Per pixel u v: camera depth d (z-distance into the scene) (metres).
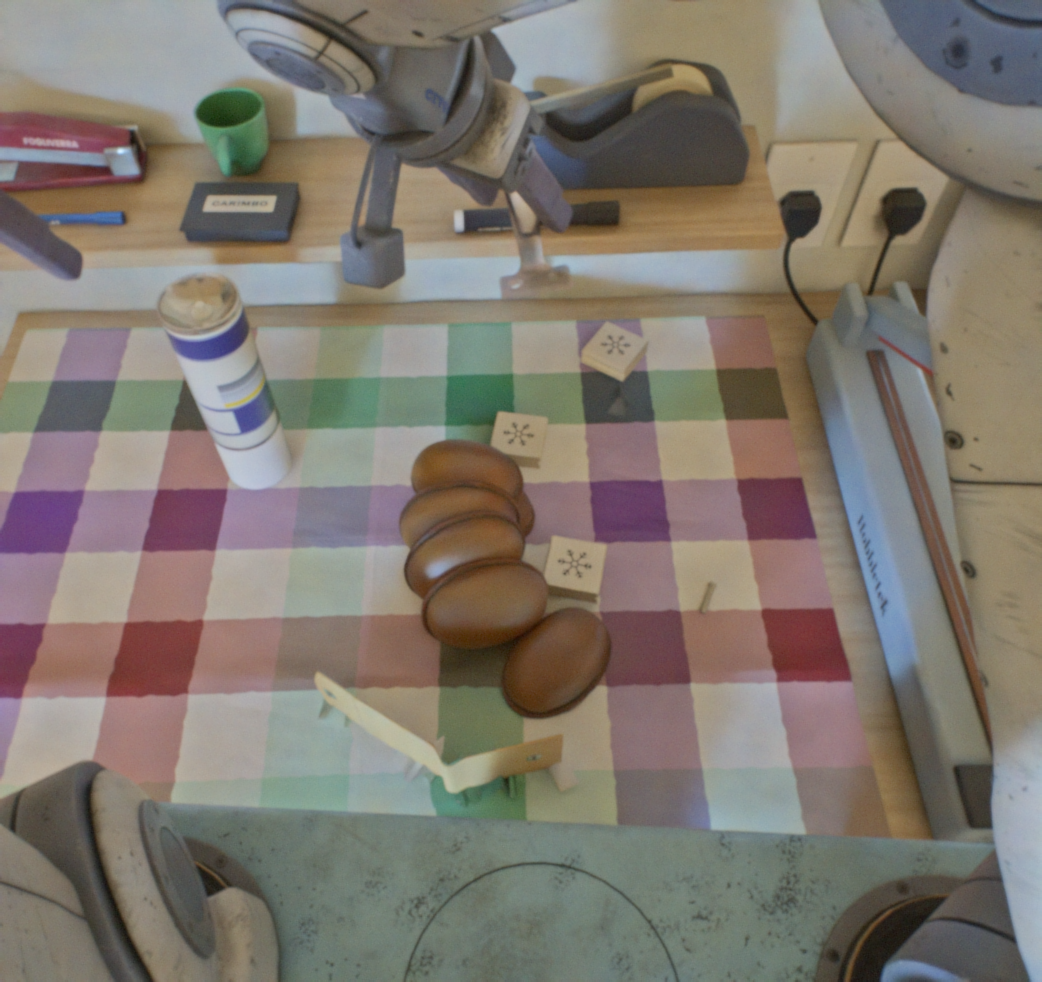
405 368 0.942
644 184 0.769
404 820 0.439
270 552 0.824
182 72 0.781
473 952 0.405
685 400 0.905
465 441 0.806
